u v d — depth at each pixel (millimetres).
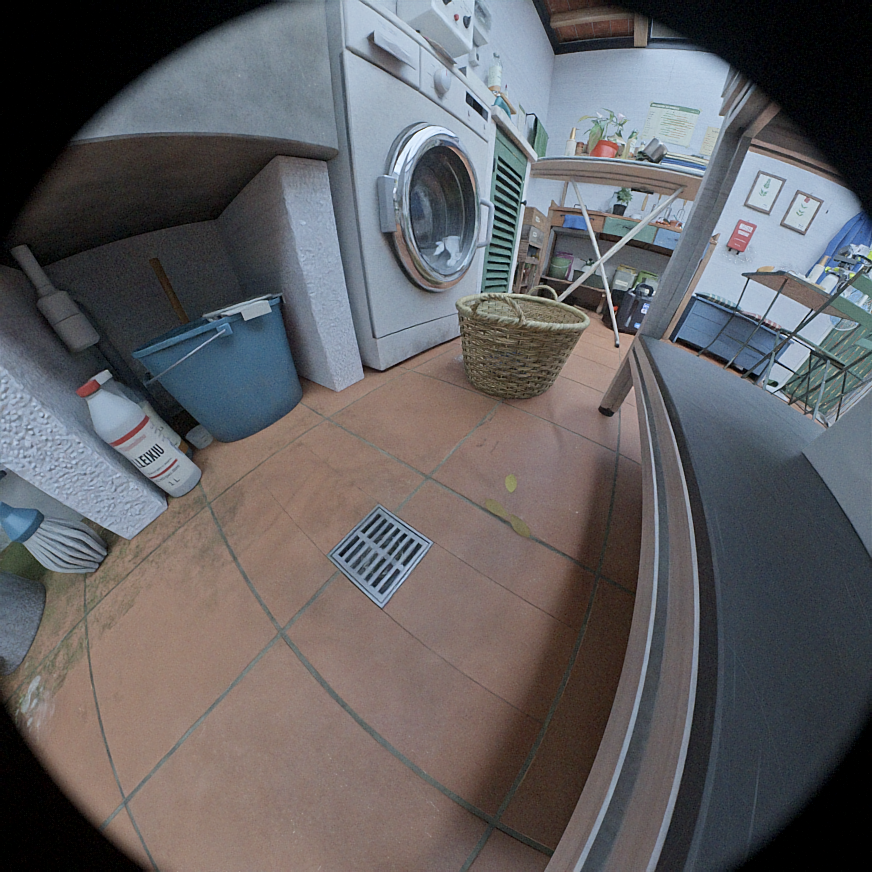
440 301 706
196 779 103
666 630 87
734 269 1038
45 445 131
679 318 1479
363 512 354
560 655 223
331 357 529
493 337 452
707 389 212
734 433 146
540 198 1594
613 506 367
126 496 255
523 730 173
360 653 225
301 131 175
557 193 1485
